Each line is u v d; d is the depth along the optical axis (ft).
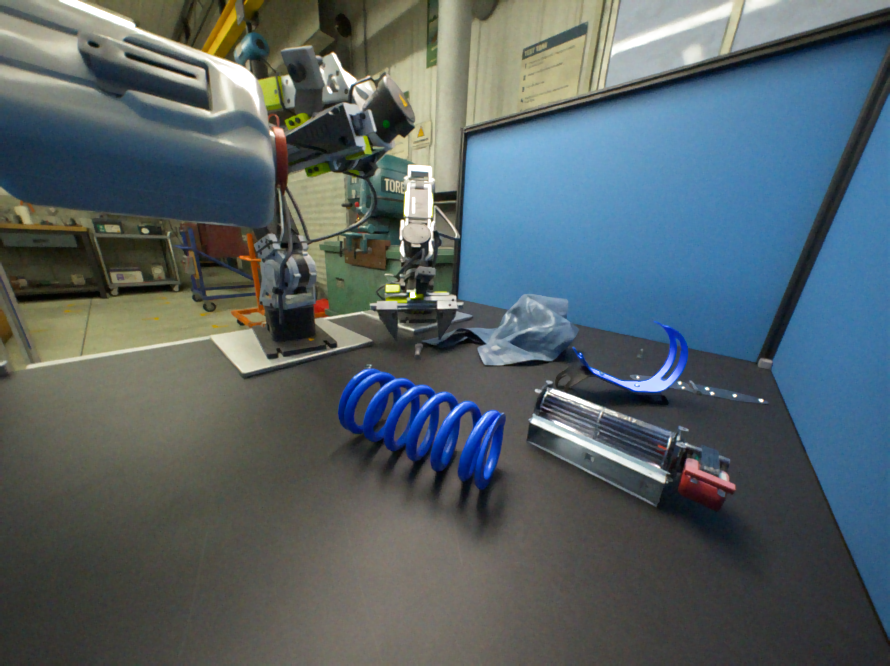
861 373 0.999
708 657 0.576
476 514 0.846
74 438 1.072
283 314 1.892
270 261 1.800
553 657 0.563
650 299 2.515
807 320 1.651
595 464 1.057
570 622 0.616
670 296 2.419
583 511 0.873
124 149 0.651
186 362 1.713
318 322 2.495
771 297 2.044
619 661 0.563
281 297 1.818
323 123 0.991
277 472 0.960
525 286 3.278
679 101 2.163
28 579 0.649
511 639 0.585
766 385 1.788
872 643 0.613
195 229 10.846
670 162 2.260
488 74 6.457
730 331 2.218
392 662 0.546
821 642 0.609
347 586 0.659
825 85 1.742
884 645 0.611
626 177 2.463
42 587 0.636
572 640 0.588
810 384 1.353
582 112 2.586
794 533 0.842
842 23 1.633
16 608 0.601
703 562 0.749
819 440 1.123
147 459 0.990
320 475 0.956
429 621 0.606
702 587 0.693
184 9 10.799
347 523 0.801
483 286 3.664
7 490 0.858
